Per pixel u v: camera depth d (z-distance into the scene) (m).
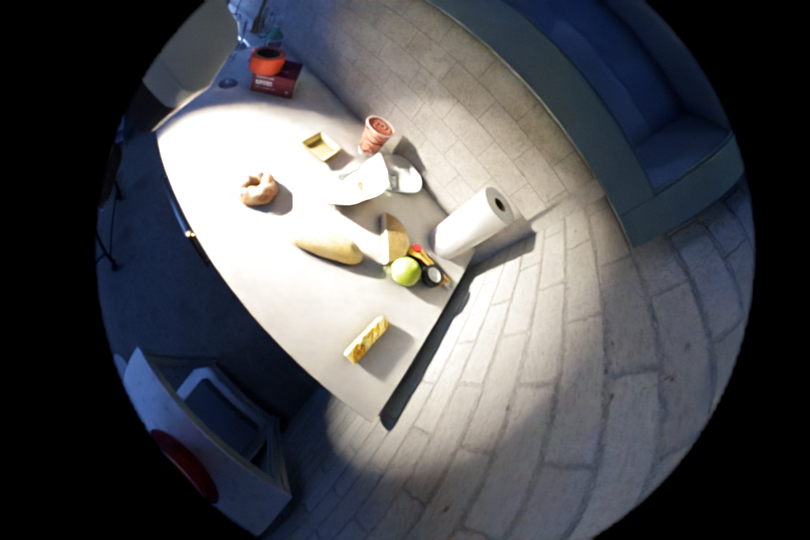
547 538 0.072
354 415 0.538
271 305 0.349
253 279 0.346
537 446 0.188
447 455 0.259
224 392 0.640
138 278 0.577
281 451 0.467
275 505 0.214
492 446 0.229
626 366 0.182
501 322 0.445
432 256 0.640
